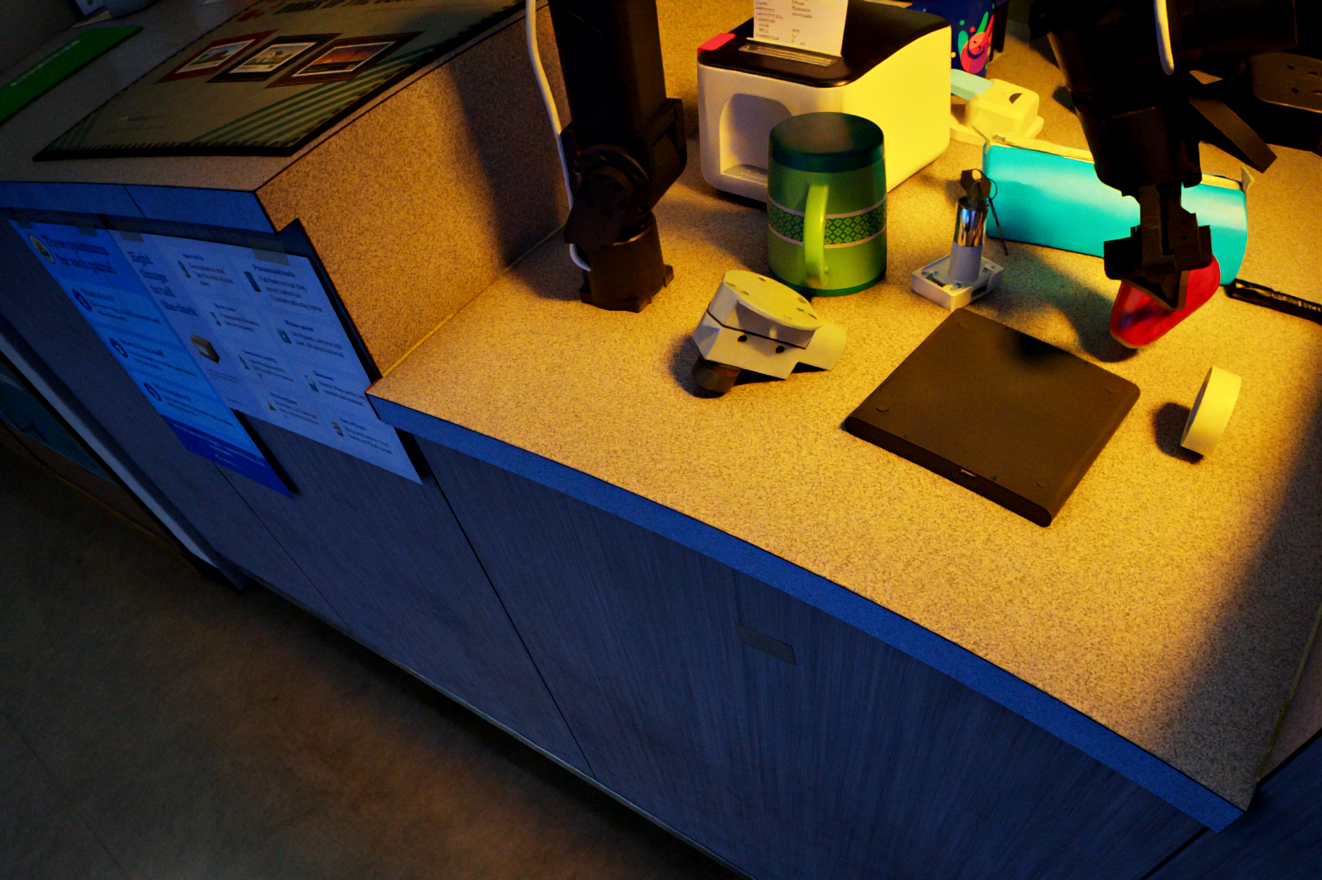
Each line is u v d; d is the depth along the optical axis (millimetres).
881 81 452
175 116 466
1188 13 231
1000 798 571
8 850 1623
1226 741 385
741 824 1031
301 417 692
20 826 1638
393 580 1018
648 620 680
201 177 411
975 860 688
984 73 596
